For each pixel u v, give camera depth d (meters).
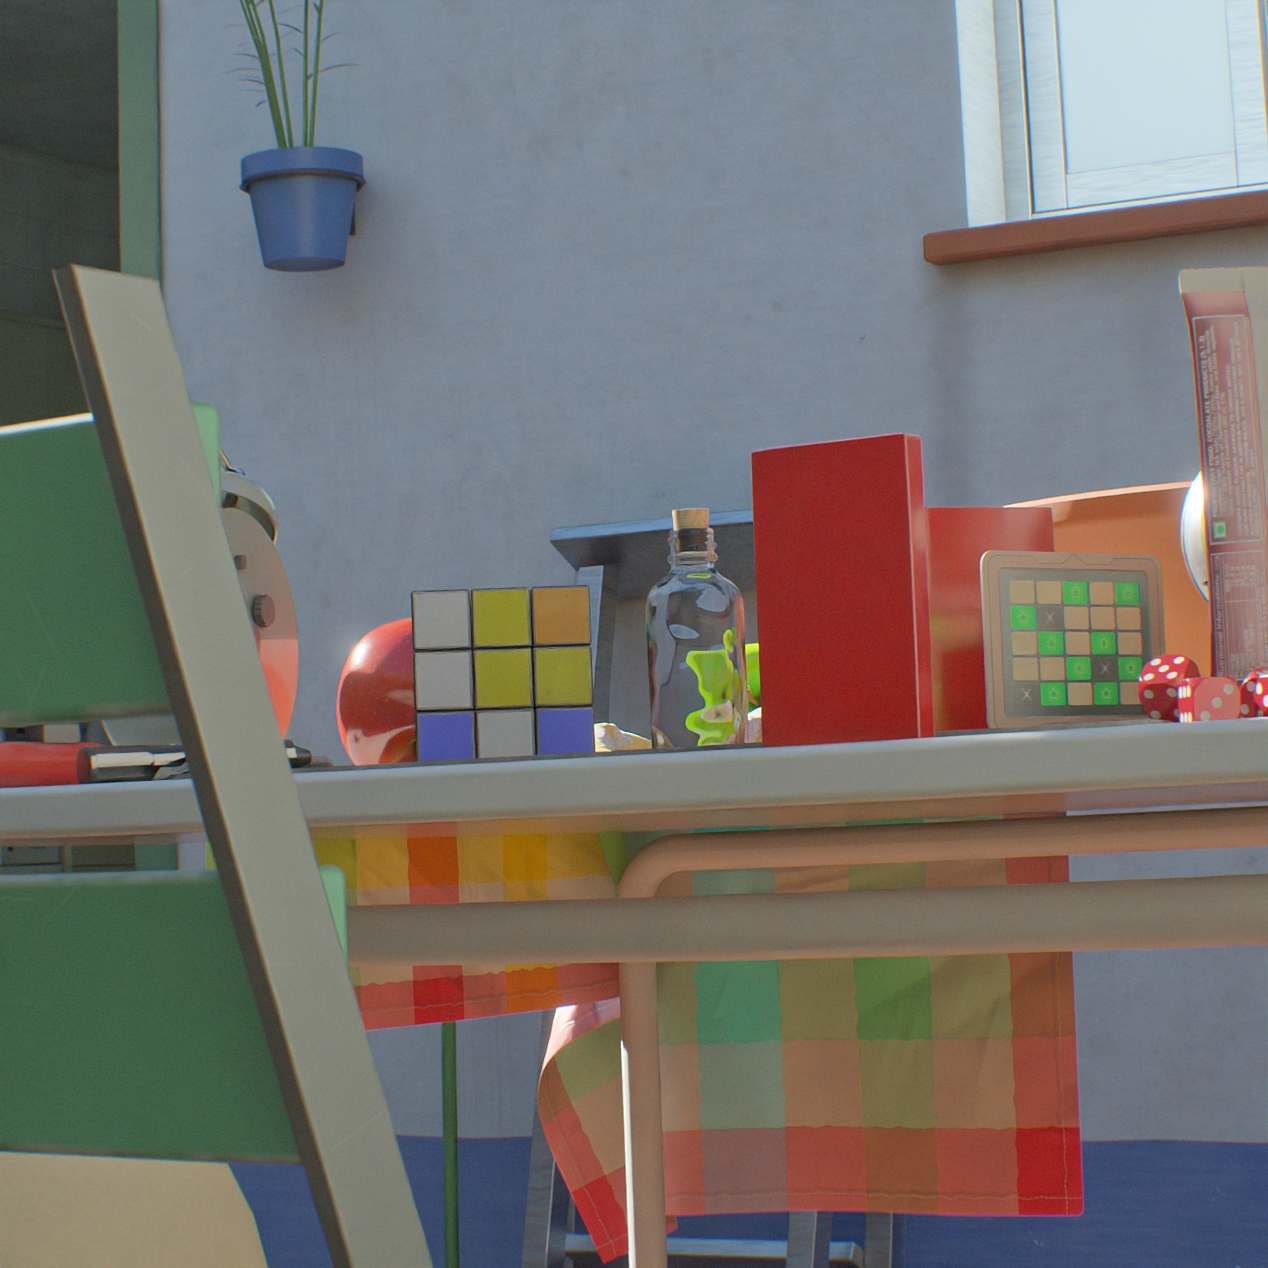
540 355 3.760
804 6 3.606
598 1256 3.429
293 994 0.613
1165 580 1.327
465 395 3.809
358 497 3.880
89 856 8.148
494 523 3.781
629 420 3.695
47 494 0.628
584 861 1.872
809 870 1.842
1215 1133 3.301
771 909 1.010
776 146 3.616
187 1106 0.647
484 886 1.788
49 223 9.122
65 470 0.625
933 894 0.985
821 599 0.983
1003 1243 3.414
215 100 4.020
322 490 3.907
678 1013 1.857
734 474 3.624
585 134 3.743
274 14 3.783
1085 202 3.549
